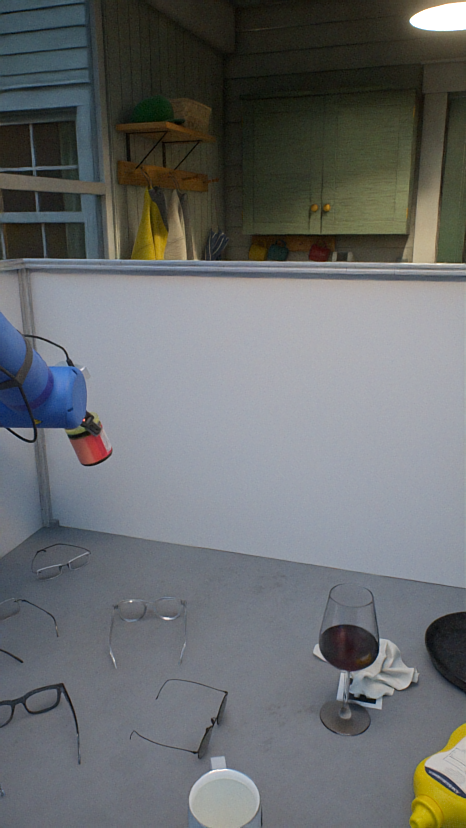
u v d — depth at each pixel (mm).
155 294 1418
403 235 3201
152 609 1314
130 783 909
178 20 2685
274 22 3127
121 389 1510
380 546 1413
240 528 1512
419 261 3176
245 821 804
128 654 1178
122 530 1621
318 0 3045
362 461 1373
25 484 1588
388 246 3234
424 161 3049
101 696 1075
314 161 2999
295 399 1382
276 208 3121
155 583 1408
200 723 1016
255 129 3053
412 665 1143
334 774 920
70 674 1128
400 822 847
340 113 2913
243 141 3079
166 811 865
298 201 3078
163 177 2632
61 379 1007
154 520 1582
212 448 1477
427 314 1251
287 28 3121
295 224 3105
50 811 867
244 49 3204
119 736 991
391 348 1290
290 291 1322
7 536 1537
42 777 920
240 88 3264
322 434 1385
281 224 3127
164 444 1514
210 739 984
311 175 3020
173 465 1522
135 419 1521
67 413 1007
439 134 2997
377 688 1084
